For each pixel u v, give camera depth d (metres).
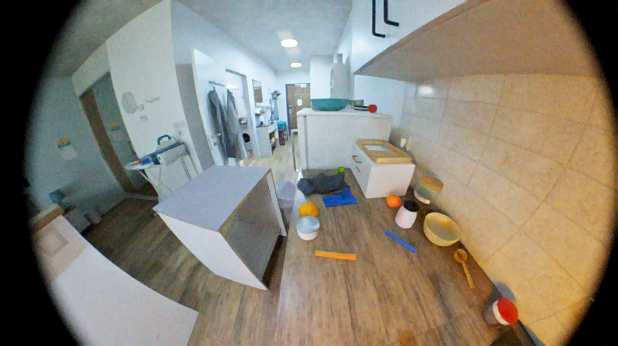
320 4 1.118
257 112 3.105
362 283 0.287
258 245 1.116
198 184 0.765
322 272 0.318
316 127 0.746
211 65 1.226
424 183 0.424
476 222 0.295
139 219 1.249
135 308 0.243
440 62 0.264
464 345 0.113
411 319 0.194
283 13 1.257
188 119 1.174
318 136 0.772
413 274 0.289
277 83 4.709
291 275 0.308
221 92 1.583
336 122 0.738
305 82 4.775
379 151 0.648
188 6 0.684
